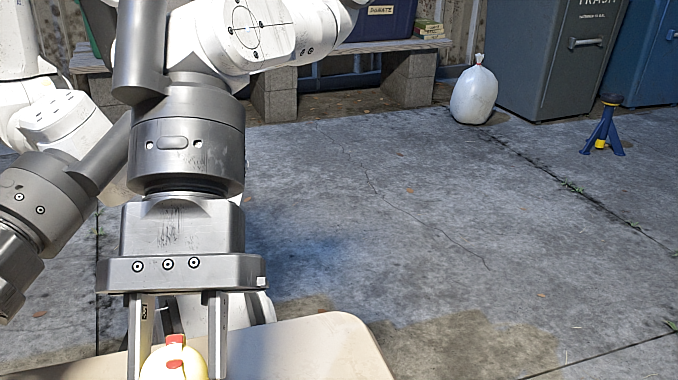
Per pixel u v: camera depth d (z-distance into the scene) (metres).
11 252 0.484
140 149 0.397
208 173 0.393
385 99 3.705
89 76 2.806
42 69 0.785
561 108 3.354
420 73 3.489
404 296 1.889
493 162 2.864
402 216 2.360
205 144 0.397
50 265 1.995
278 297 1.868
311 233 2.224
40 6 3.043
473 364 1.621
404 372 1.588
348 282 1.949
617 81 3.626
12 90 0.745
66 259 2.029
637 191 2.616
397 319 1.786
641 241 2.231
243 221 0.428
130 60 0.387
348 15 0.644
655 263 2.098
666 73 3.529
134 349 0.385
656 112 3.607
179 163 0.387
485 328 1.758
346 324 0.708
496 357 1.648
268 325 0.702
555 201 2.510
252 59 0.431
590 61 3.255
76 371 0.628
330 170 2.735
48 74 0.811
